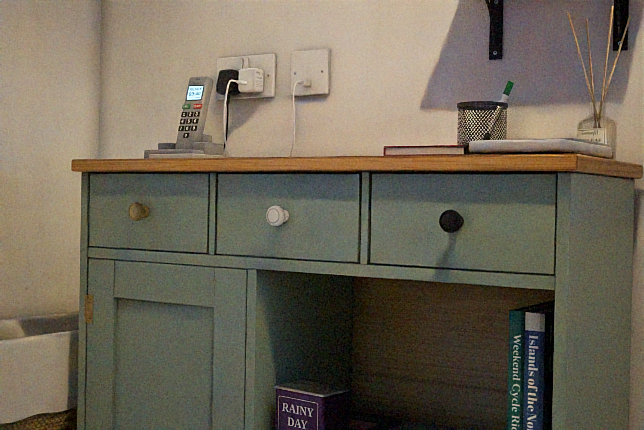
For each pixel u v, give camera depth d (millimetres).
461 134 1555
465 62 1626
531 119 1560
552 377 1276
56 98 2014
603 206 1312
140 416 1615
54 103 2010
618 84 1482
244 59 1874
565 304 1196
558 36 1535
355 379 1715
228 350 1499
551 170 1194
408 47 1687
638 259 1465
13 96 1920
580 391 1246
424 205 1308
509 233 1239
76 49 2058
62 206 2036
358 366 1711
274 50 1850
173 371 1574
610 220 1342
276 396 1482
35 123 1969
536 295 1526
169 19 2002
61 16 2020
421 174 1311
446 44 1646
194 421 1549
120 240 1631
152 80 2029
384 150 1343
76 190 2068
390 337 1675
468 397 1592
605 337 1335
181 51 1983
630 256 1435
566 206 1195
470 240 1270
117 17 2087
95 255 1665
